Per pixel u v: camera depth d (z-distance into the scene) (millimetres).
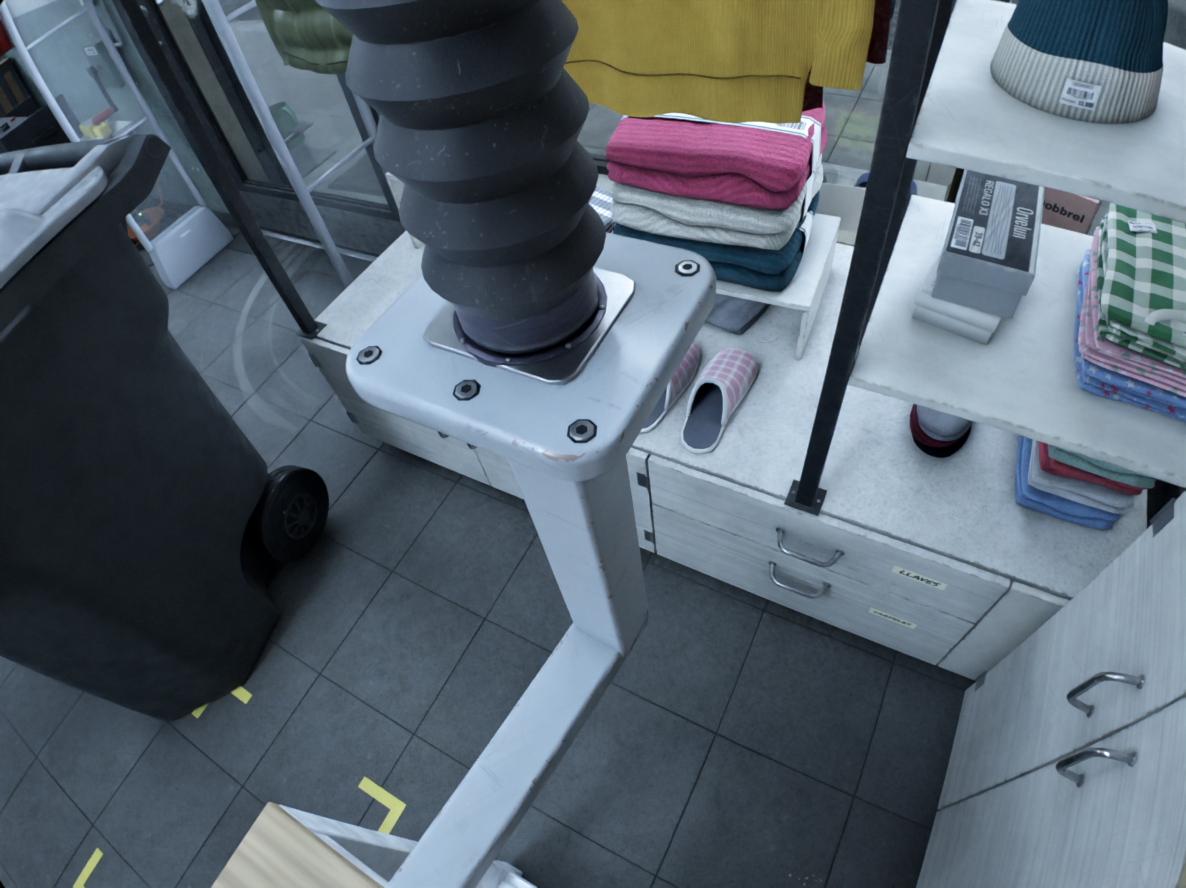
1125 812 515
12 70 2633
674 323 121
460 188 89
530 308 108
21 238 805
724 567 1367
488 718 1387
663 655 1425
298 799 1320
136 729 1448
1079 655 757
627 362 117
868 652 1372
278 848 482
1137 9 473
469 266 104
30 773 1392
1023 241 750
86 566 1029
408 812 1285
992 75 624
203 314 2441
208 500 1289
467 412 114
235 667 1446
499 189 91
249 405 2085
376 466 1857
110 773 1385
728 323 1336
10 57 2585
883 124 558
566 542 185
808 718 1305
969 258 742
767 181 1015
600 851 1203
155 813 1321
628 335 121
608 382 114
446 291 108
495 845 214
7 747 1437
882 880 1105
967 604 1038
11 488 876
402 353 126
